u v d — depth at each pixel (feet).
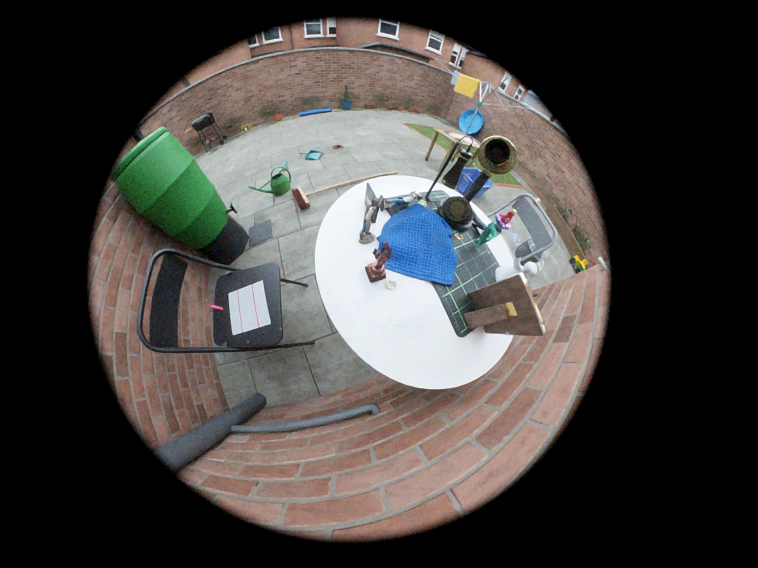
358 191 1.435
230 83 4.219
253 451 1.007
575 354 0.403
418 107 10.393
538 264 4.019
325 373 2.884
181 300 2.338
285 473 0.694
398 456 0.728
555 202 5.215
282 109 8.219
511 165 0.548
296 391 2.712
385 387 2.202
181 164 1.318
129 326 0.951
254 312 1.838
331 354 3.029
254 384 2.699
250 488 0.453
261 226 4.147
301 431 1.454
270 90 6.228
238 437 1.286
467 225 1.241
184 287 2.515
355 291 1.073
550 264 4.092
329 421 1.465
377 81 7.493
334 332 3.197
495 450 0.369
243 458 0.848
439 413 1.049
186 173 1.480
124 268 1.012
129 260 1.123
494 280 1.113
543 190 5.861
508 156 0.485
